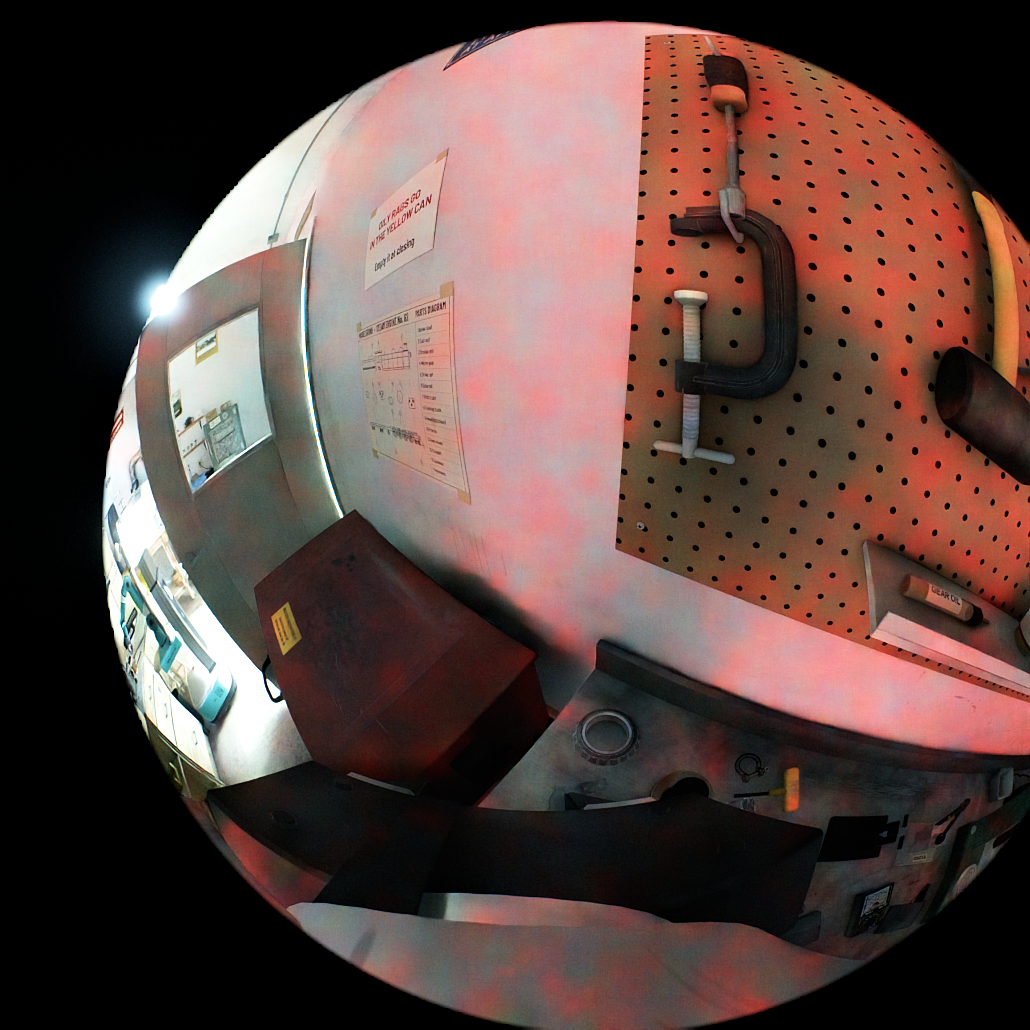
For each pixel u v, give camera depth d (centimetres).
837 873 15.5
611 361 27.2
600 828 5.9
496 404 36.7
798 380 18.4
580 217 19.7
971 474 12.2
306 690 33.2
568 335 27.7
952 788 16.3
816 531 22.9
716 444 24.2
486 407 37.8
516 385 33.8
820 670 31.3
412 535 72.6
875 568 17.7
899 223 6.3
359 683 38.5
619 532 33.8
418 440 49.9
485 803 30.6
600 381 28.8
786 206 10.9
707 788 30.4
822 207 9.4
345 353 54.2
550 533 43.0
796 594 26.5
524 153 15.6
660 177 13.2
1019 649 7.8
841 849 18.7
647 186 14.2
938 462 14.1
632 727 41.0
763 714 37.5
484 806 30.2
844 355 15.4
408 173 19.5
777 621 31.6
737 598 33.0
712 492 26.5
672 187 13.6
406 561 63.2
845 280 12.2
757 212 11.4
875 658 26.2
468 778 34.8
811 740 35.1
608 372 27.9
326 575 56.1
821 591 24.9
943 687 20.7
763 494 24.1
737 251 15.1
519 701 49.9
